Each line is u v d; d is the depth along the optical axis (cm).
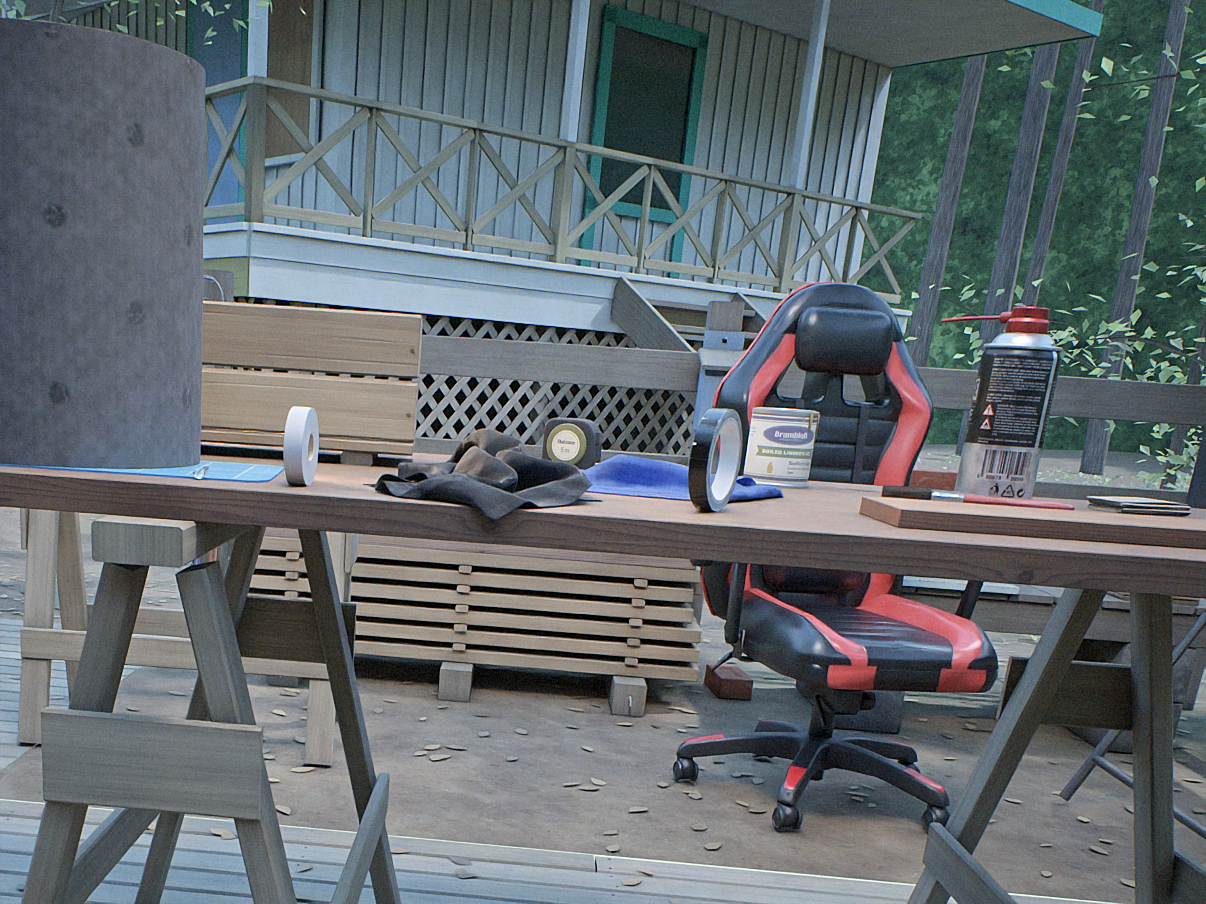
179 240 132.1
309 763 301.3
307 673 298.8
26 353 126.8
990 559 118.9
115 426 131.8
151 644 298.3
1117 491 412.4
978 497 159.1
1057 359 163.3
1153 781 192.3
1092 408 405.5
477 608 378.6
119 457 133.0
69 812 136.9
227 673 130.5
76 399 129.1
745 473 174.9
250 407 159.8
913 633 274.9
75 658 300.2
